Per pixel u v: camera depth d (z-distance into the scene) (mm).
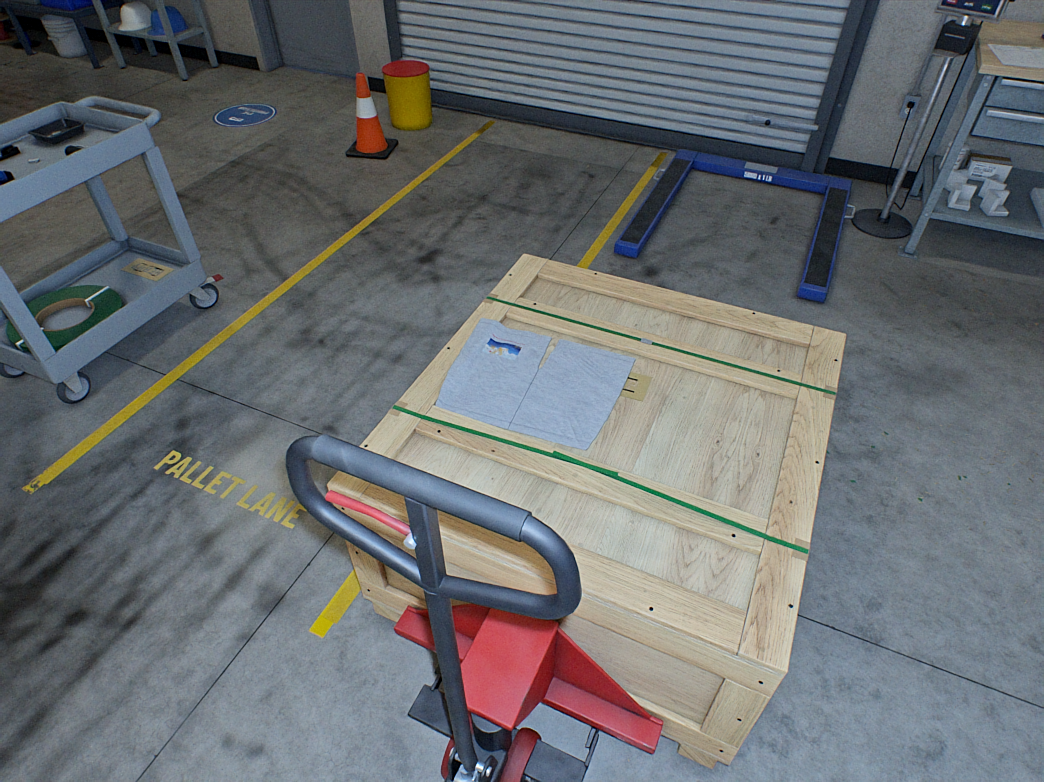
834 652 1838
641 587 1325
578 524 1456
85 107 2508
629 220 3557
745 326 1934
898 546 2086
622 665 1499
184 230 2700
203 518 2162
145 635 1874
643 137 4228
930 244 3382
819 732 1687
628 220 3557
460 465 1578
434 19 4329
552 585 1366
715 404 1727
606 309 2024
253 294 3066
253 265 3241
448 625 922
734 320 1954
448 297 3049
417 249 3347
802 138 3841
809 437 1617
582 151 4182
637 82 4048
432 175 3941
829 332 1913
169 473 2298
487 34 4245
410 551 1591
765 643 1241
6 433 2435
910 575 2012
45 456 2354
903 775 1616
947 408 2529
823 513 2177
